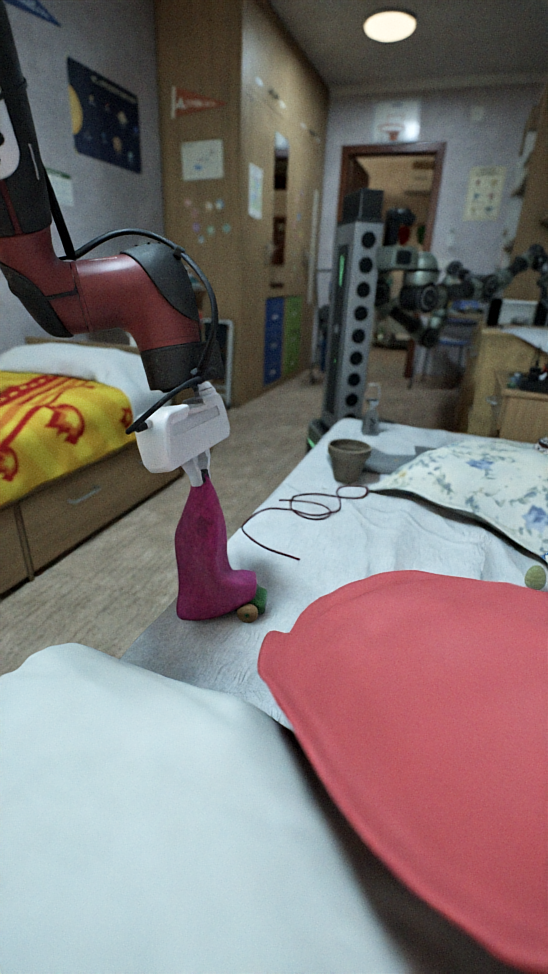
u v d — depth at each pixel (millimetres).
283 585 804
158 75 2842
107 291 543
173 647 660
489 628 321
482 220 4104
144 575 1547
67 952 255
